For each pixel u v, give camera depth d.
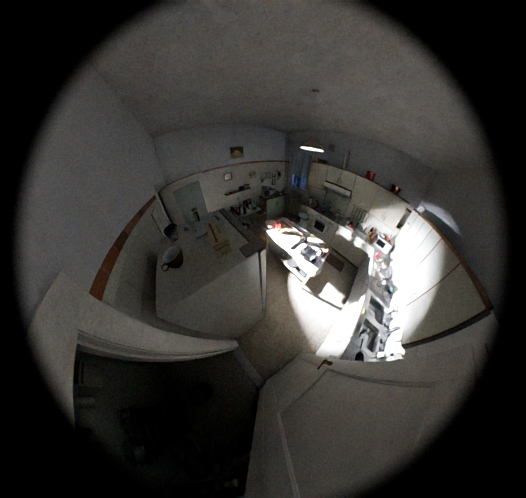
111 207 0.183
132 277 0.271
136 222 0.410
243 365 1.191
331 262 2.576
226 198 2.826
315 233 3.112
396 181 0.933
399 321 0.484
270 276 2.412
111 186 0.167
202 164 1.879
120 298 0.160
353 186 1.772
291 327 1.630
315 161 2.221
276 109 1.049
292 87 0.459
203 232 0.580
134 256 0.331
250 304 0.816
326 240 2.901
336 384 0.288
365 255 1.957
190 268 0.425
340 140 1.547
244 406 0.677
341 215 2.599
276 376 0.970
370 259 1.639
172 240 0.548
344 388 0.219
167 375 0.766
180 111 0.576
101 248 0.119
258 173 2.996
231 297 0.551
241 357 1.287
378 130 0.532
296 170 3.124
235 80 0.357
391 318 0.639
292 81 0.365
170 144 1.149
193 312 0.398
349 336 0.808
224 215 0.749
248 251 0.474
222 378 0.997
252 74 0.301
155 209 0.786
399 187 0.923
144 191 0.583
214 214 0.769
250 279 0.580
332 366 0.480
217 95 0.540
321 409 0.178
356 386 0.173
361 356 0.535
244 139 2.074
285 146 2.902
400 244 0.889
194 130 1.279
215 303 0.480
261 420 0.282
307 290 2.116
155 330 0.257
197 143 1.508
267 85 0.466
